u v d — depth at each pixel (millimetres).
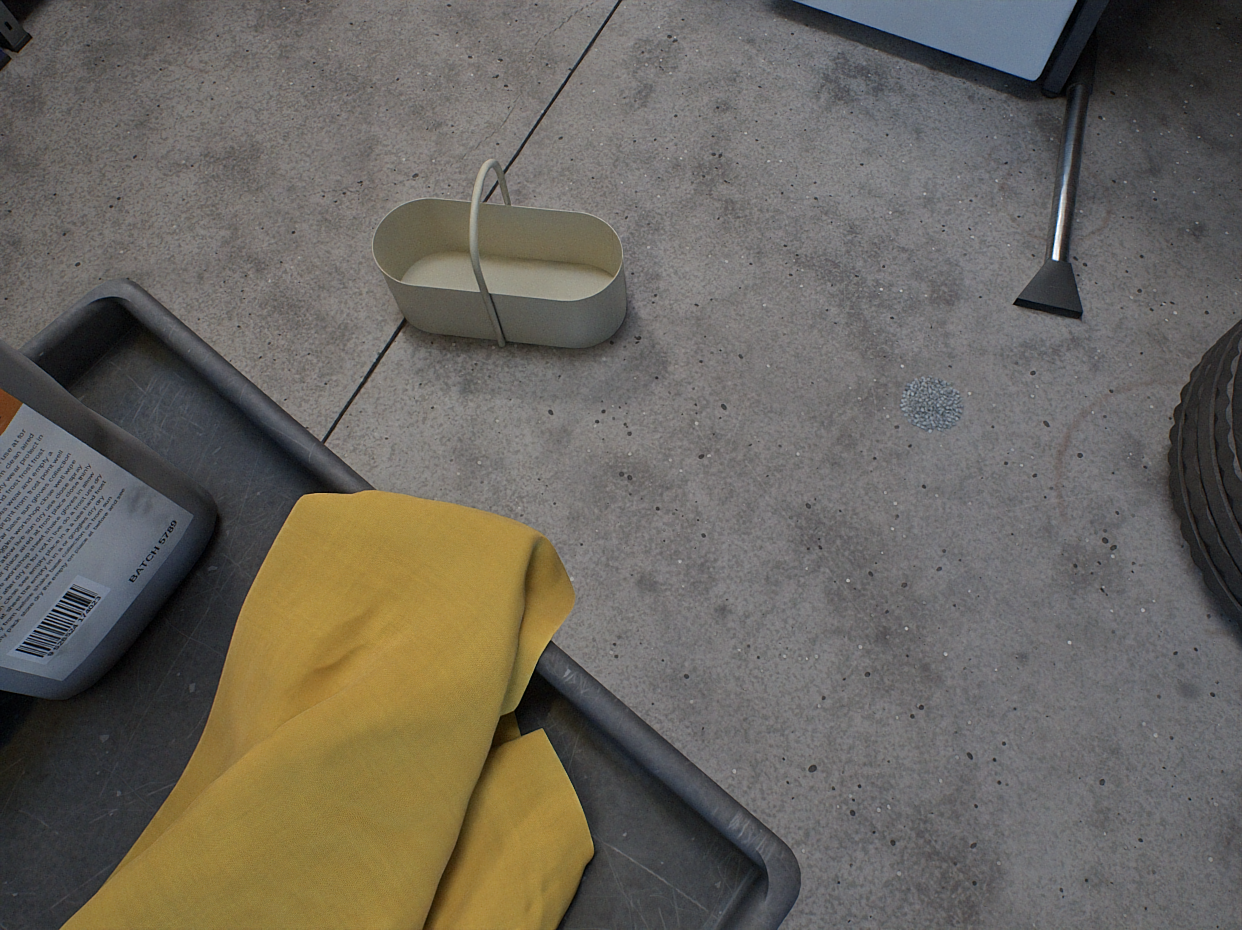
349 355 1361
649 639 1196
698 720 1157
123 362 426
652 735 333
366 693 317
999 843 1098
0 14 1543
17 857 347
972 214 1438
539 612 354
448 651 331
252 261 1426
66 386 417
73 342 406
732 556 1236
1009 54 1456
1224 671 1170
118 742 362
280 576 357
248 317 1388
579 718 361
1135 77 1537
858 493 1267
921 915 1071
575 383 1338
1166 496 1259
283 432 379
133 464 330
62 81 1569
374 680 321
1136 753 1134
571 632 1201
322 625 341
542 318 1287
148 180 1488
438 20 1609
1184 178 1458
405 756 318
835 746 1143
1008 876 1085
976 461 1283
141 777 357
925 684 1169
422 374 1347
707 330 1367
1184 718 1149
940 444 1293
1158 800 1114
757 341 1359
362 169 1489
